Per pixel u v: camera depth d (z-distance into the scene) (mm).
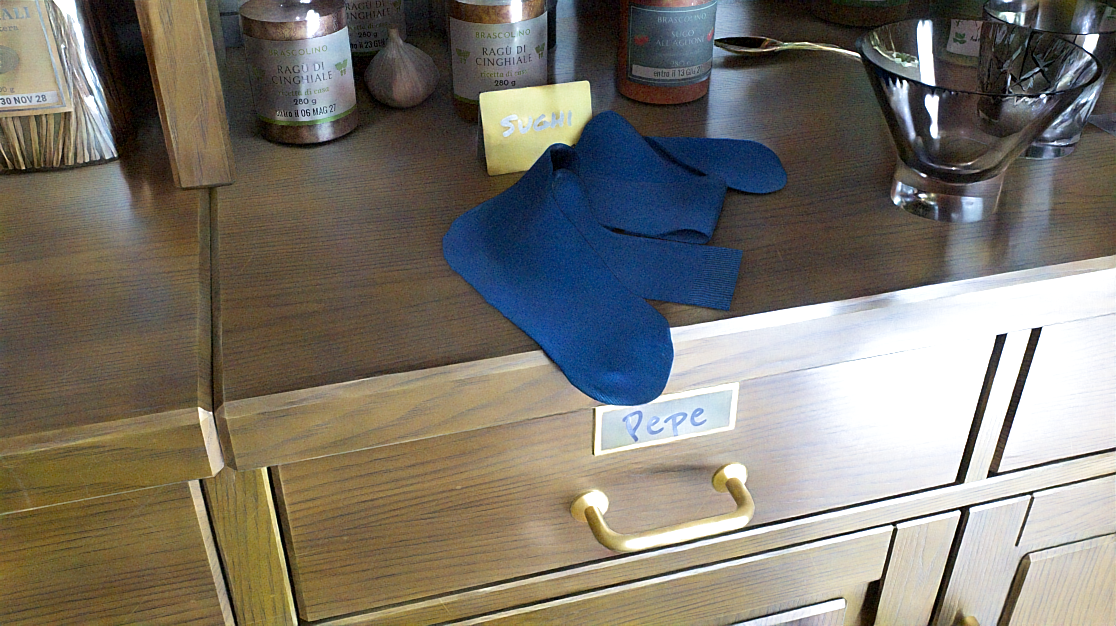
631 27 701
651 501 588
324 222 582
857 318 515
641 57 706
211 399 454
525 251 528
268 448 458
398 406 465
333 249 556
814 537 647
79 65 609
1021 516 696
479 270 533
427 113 717
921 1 938
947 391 608
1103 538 750
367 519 536
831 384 578
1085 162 648
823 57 812
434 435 480
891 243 561
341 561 547
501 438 532
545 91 629
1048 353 615
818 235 569
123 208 597
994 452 658
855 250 555
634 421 548
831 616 702
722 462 587
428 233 571
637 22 696
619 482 573
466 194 612
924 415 614
